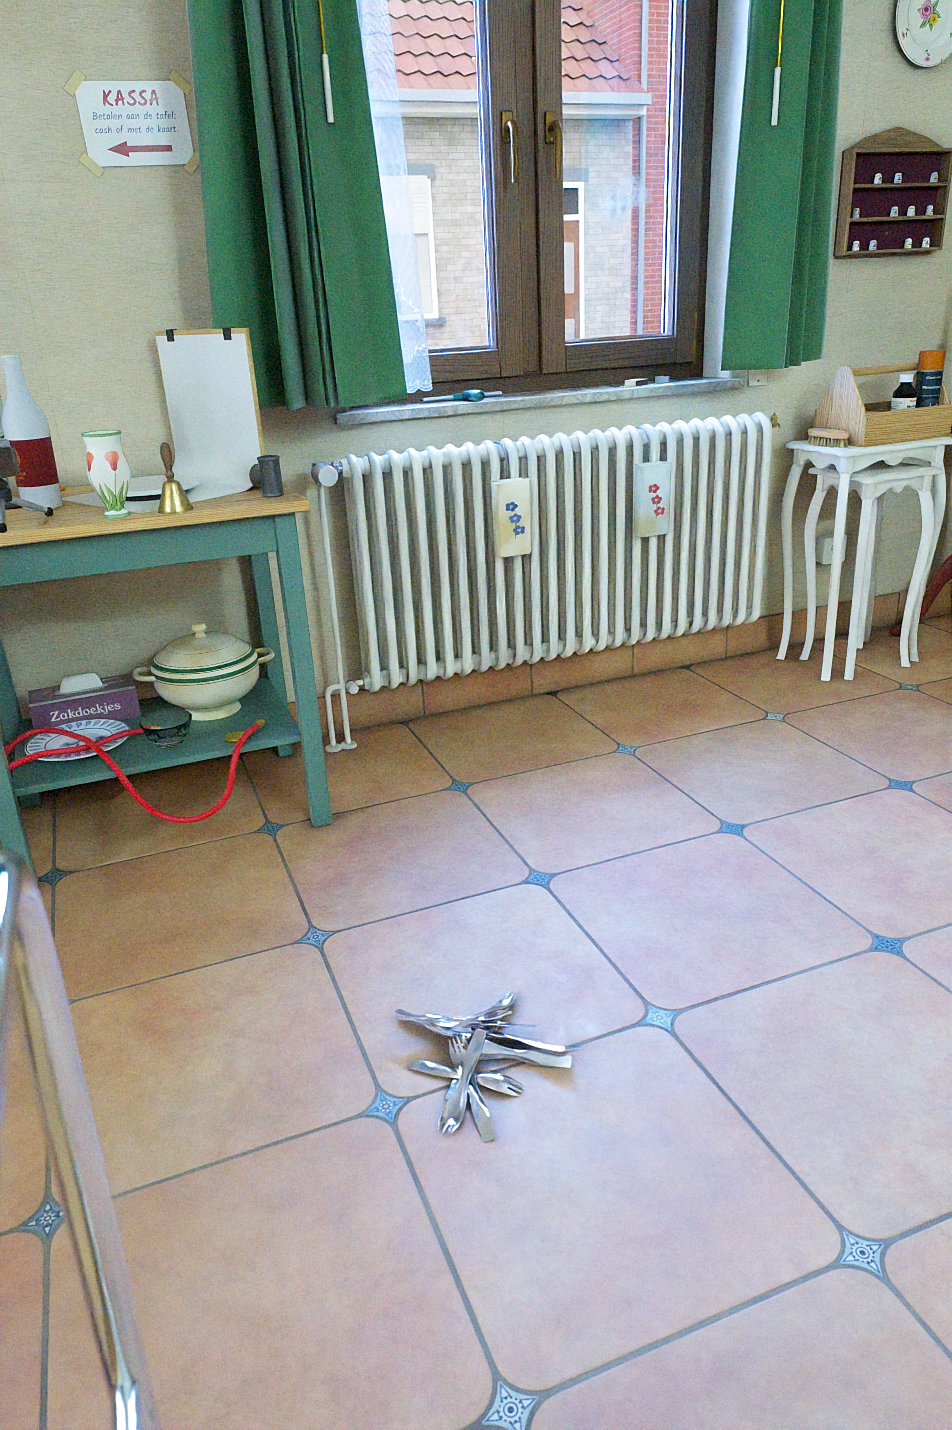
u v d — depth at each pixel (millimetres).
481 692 2775
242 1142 1363
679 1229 1203
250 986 1676
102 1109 1434
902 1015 1533
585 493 2522
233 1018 1603
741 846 2018
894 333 2879
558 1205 1243
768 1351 1063
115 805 2330
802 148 2274
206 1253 1206
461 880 1951
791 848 2002
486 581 2599
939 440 2686
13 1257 1216
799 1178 1265
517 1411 1018
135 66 1999
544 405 2540
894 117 2646
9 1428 1031
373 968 1705
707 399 2729
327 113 1926
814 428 2717
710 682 2871
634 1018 1555
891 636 3164
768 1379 1036
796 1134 1328
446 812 2215
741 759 2391
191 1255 1204
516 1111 1389
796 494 2947
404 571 2414
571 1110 1386
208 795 2354
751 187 2320
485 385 2619
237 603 2443
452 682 2730
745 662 3011
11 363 1839
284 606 1999
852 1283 1130
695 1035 1513
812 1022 1527
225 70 1864
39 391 2130
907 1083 1404
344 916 1855
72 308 2100
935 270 2857
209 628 2439
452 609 2591
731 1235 1193
